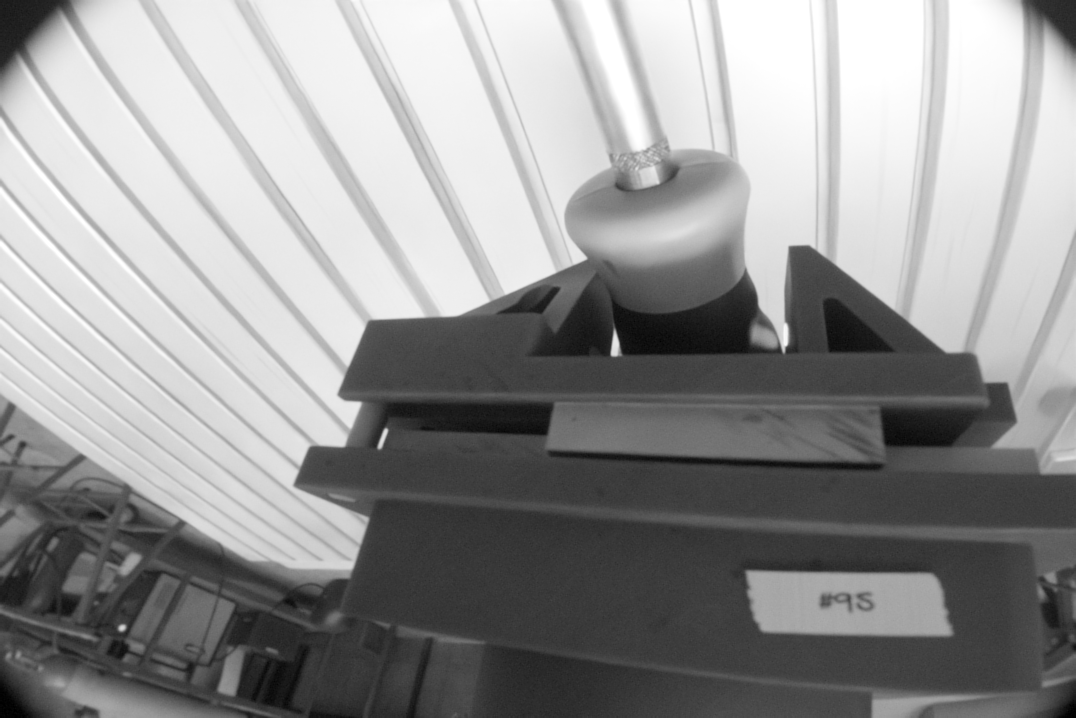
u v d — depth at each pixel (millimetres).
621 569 63
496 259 304
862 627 53
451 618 65
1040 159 223
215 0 207
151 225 309
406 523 74
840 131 229
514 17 208
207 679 3776
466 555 69
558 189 268
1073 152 216
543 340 84
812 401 65
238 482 560
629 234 88
